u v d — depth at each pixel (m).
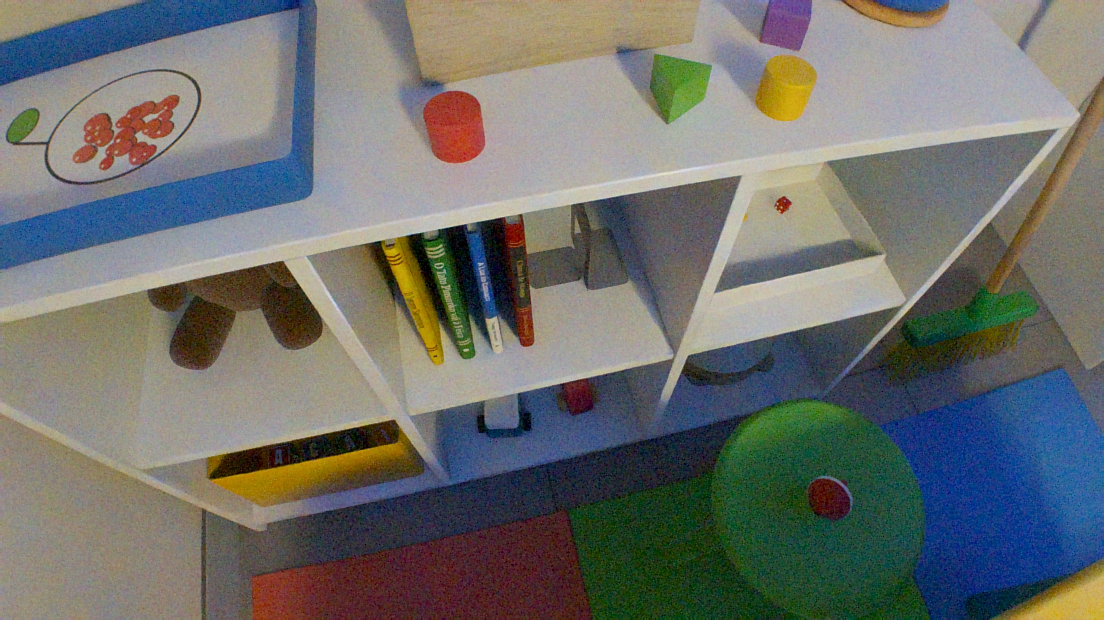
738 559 0.617
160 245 0.364
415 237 0.615
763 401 0.954
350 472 0.807
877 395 1.018
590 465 0.957
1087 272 1.003
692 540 0.754
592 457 0.964
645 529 0.896
